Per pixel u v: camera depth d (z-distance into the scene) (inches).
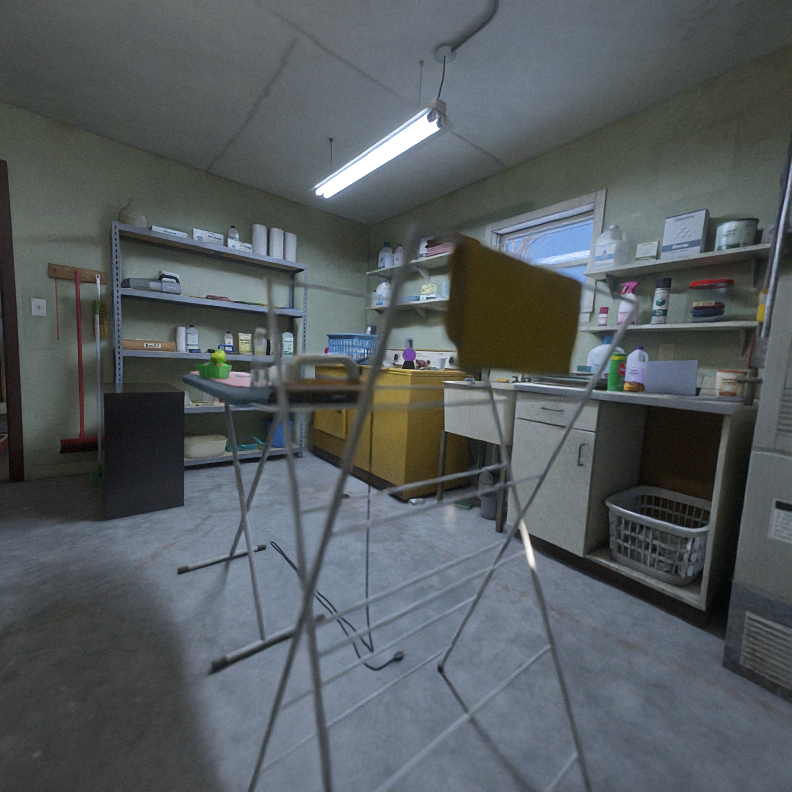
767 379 48.40
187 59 76.94
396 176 118.78
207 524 84.40
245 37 70.60
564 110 85.00
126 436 84.48
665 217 80.70
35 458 106.31
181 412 90.69
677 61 71.09
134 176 112.83
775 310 47.78
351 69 76.34
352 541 80.02
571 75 75.06
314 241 149.49
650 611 63.12
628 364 81.85
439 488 103.03
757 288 70.10
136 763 36.58
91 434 113.09
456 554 77.12
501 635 55.23
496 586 67.03
